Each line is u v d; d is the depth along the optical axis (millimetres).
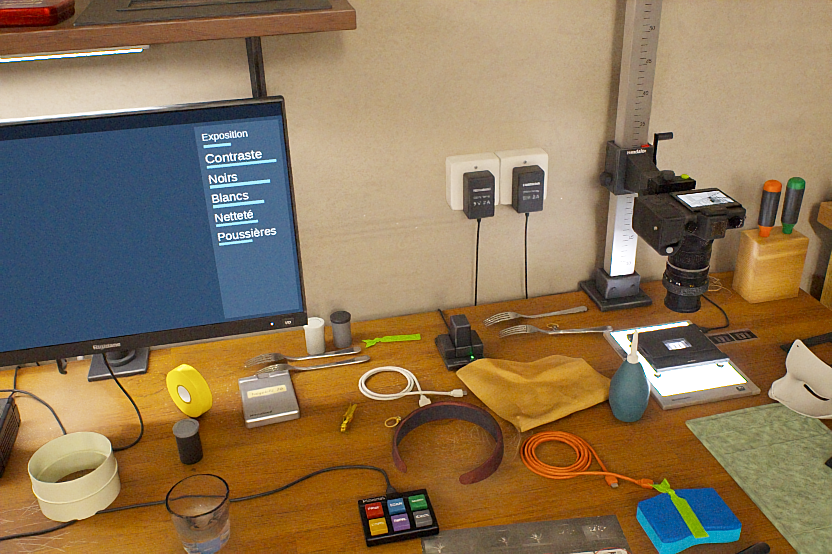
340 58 1246
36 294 1039
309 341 1318
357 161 1326
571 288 1530
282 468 1087
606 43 1327
